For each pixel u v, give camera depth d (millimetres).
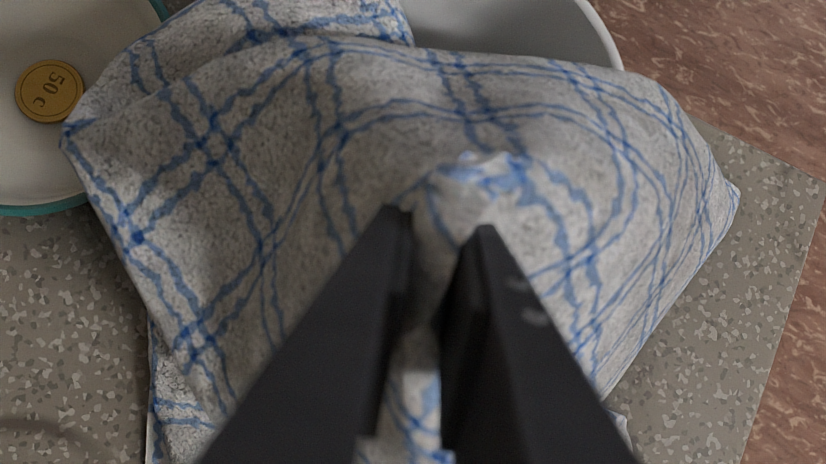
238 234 164
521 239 114
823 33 1381
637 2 1339
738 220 285
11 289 245
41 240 249
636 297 174
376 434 81
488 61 172
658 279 187
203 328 169
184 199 167
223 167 164
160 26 197
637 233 145
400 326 100
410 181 113
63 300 246
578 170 121
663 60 1323
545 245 118
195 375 172
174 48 187
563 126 133
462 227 96
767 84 1342
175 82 186
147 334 248
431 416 103
